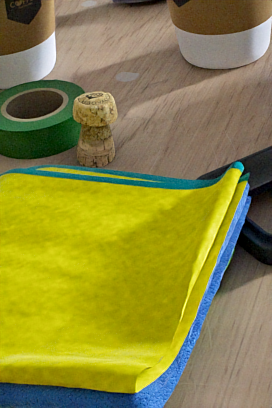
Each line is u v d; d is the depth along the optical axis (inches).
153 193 16.52
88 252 15.26
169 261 14.66
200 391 13.34
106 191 16.77
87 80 22.56
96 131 18.62
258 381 13.35
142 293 14.14
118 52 23.71
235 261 15.78
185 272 14.01
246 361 13.72
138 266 14.76
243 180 15.57
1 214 16.58
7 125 19.55
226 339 14.18
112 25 25.27
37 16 21.74
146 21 25.19
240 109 20.29
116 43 24.21
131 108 21.01
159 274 14.45
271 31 23.55
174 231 15.38
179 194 16.34
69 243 15.55
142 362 12.38
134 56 23.37
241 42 21.51
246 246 15.87
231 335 14.24
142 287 14.27
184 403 13.18
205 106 20.62
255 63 22.12
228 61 21.81
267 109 20.13
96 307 14.04
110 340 13.34
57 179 17.36
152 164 18.83
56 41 24.85
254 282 15.24
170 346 13.13
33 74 22.60
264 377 13.40
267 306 14.70
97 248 15.32
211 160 18.65
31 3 21.40
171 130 19.91
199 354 13.98
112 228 15.75
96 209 16.31
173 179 16.93
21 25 21.55
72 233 15.78
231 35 21.32
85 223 15.98
